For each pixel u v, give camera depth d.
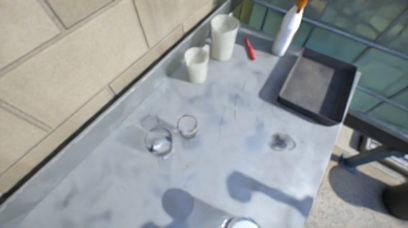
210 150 0.598
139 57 0.663
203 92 0.709
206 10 0.862
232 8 1.084
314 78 0.739
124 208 0.516
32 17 0.359
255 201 0.526
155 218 0.505
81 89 0.529
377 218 1.286
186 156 0.588
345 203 1.331
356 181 1.405
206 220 0.503
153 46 0.695
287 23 0.675
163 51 0.750
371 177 1.419
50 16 0.386
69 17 0.411
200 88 0.718
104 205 0.520
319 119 0.627
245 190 0.540
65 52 0.442
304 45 0.933
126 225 0.496
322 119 0.617
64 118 0.532
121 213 0.510
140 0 0.539
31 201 0.495
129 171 0.565
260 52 0.815
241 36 0.866
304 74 0.749
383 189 1.378
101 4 0.454
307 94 0.701
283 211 0.514
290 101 0.632
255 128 0.636
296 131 0.631
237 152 0.595
